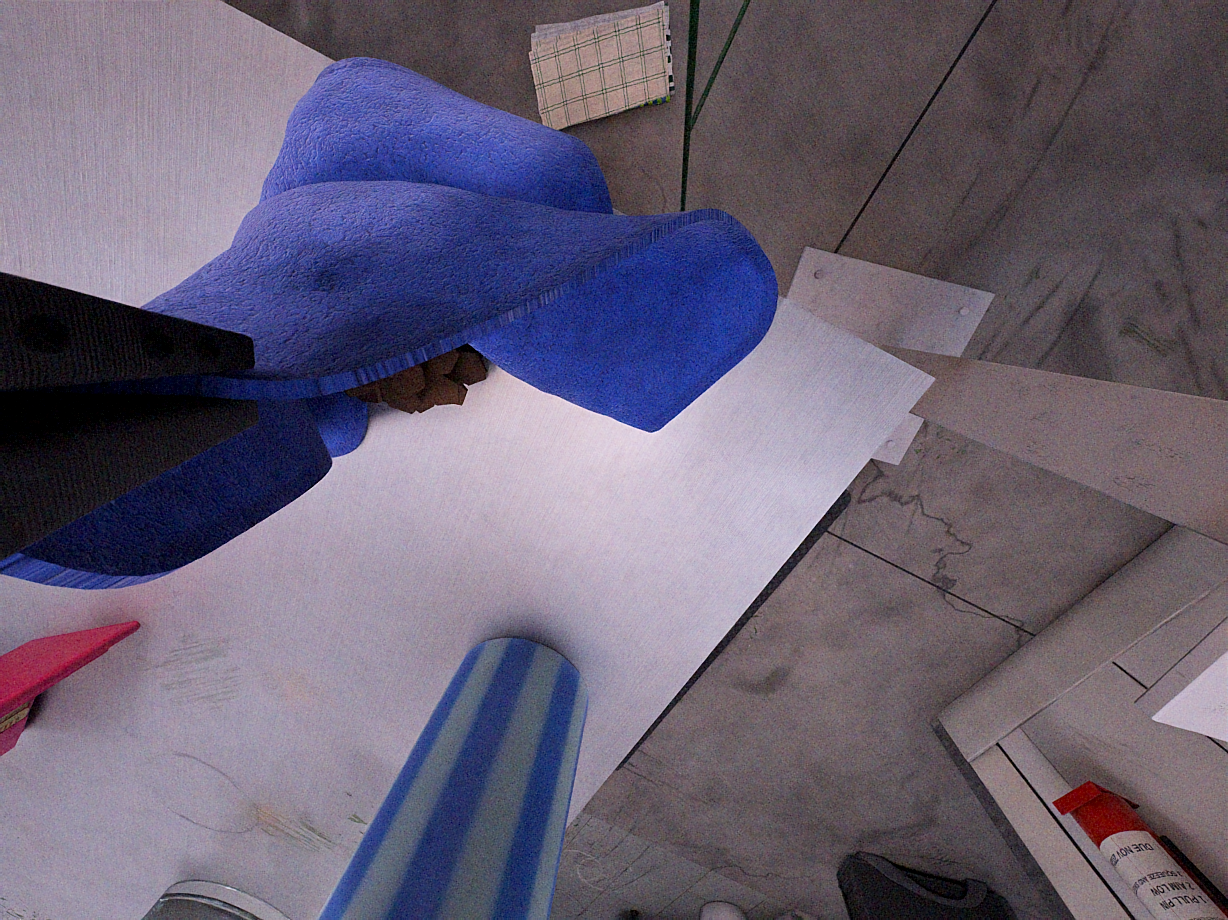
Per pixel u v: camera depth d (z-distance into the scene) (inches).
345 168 3.92
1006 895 60.40
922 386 4.58
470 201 3.24
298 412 3.78
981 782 43.35
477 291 2.61
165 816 10.74
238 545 6.87
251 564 6.99
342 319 2.29
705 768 59.29
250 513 2.71
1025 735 41.86
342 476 6.08
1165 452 12.83
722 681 52.95
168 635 7.99
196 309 2.10
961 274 33.76
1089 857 34.44
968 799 54.57
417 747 5.40
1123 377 34.84
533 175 4.20
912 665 48.15
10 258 5.53
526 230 3.12
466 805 4.50
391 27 32.95
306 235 2.68
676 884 70.80
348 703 8.00
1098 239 31.76
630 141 33.54
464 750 5.04
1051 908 35.01
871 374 4.60
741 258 4.20
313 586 6.98
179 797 10.27
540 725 5.61
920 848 59.25
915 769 53.93
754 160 32.88
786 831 61.88
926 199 32.30
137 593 7.66
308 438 3.81
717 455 5.19
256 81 4.38
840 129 31.47
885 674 49.13
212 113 4.55
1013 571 42.34
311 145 3.85
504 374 5.18
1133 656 37.43
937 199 32.21
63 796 11.12
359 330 2.25
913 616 45.79
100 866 12.49
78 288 5.55
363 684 7.73
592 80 31.90
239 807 10.04
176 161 4.79
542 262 2.85
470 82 33.56
